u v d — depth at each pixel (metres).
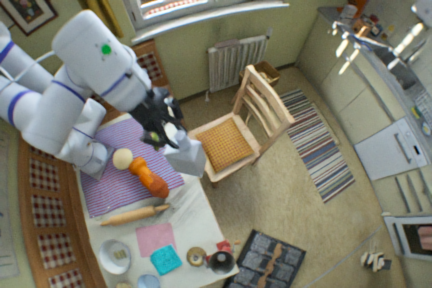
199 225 0.849
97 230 0.816
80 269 0.899
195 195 0.903
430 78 0.963
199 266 0.761
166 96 0.304
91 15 0.221
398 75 1.222
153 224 0.845
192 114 1.924
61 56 0.221
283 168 1.718
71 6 0.640
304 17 1.432
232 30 1.328
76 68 0.241
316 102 2.000
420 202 0.986
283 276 1.238
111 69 0.266
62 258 0.787
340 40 1.350
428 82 0.997
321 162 1.731
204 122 1.890
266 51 1.737
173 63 1.407
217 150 1.263
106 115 1.441
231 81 1.874
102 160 0.931
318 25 1.502
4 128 0.719
